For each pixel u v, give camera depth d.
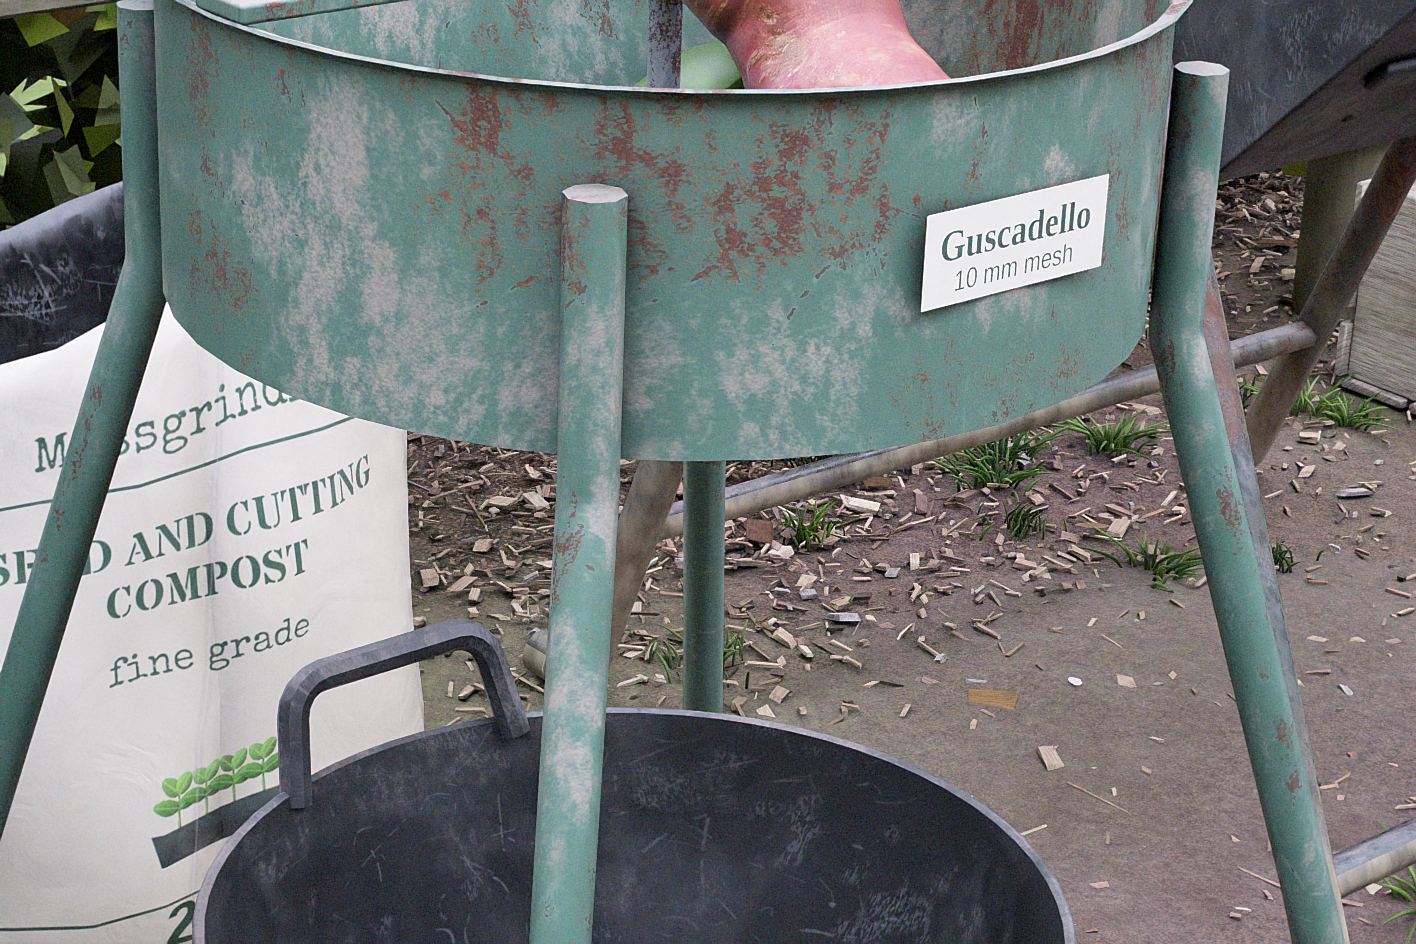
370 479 1.792
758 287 1.028
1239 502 1.243
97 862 1.711
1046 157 1.063
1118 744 2.150
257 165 1.070
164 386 1.653
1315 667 2.279
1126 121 1.100
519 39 1.384
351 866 1.477
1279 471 2.652
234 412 1.693
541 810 1.046
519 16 1.379
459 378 1.050
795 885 1.531
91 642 1.674
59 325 1.855
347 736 1.806
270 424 1.713
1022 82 1.042
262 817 1.414
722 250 1.021
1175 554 2.424
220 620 1.718
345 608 1.780
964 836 1.457
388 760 1.483
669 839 1.544
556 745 1.040
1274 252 3.207
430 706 2.179
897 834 1.491
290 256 1.070
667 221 1.015
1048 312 1.092
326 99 1.036
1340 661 2.291
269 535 1.721
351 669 1.449
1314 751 2.152
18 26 2.313
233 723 1.746
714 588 1.605
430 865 1.512
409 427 1.064
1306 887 1.301
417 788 1.497
